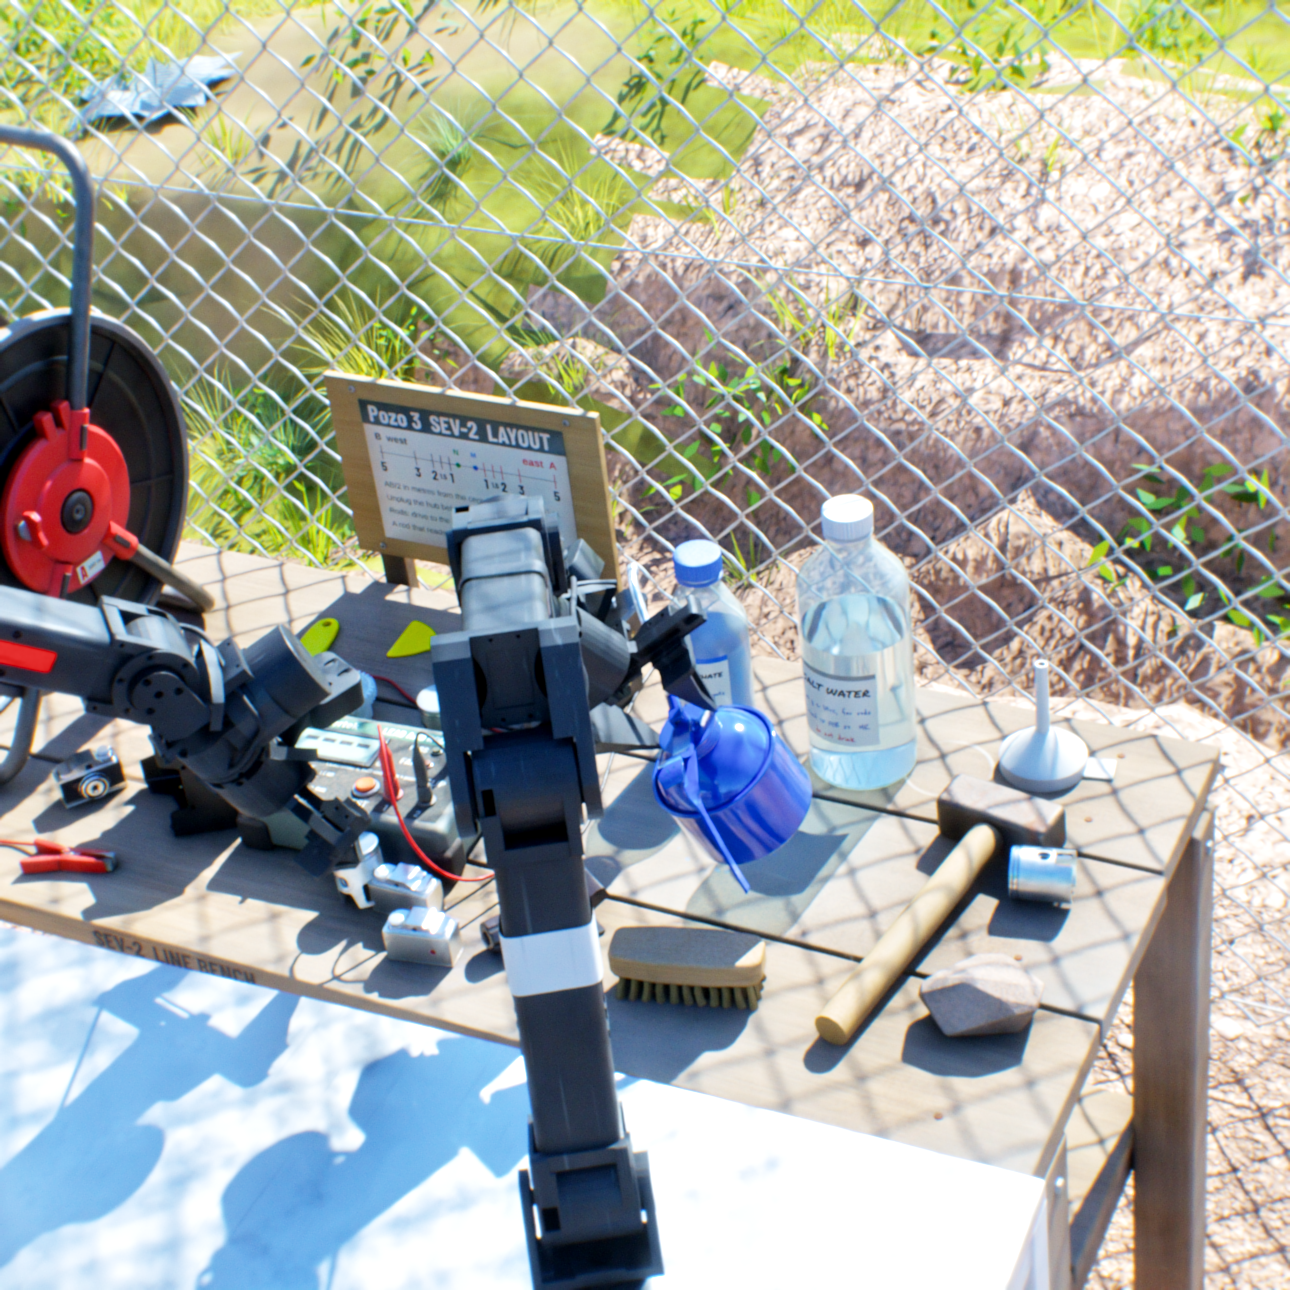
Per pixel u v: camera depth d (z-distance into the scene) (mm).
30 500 2028
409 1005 1833
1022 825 1864
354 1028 1770
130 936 1939
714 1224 1584
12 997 1841
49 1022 1813
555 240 2358
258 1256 1606
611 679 1694
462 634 1390
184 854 2012
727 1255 1562
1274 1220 2368
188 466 2214
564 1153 1445
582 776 1380
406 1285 1572
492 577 1487
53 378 2053
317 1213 1630
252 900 1954
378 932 1905
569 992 1420
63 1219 1653
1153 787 1945
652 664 1709
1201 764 1961
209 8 5104
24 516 2010
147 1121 1718
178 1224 1637
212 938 1922
